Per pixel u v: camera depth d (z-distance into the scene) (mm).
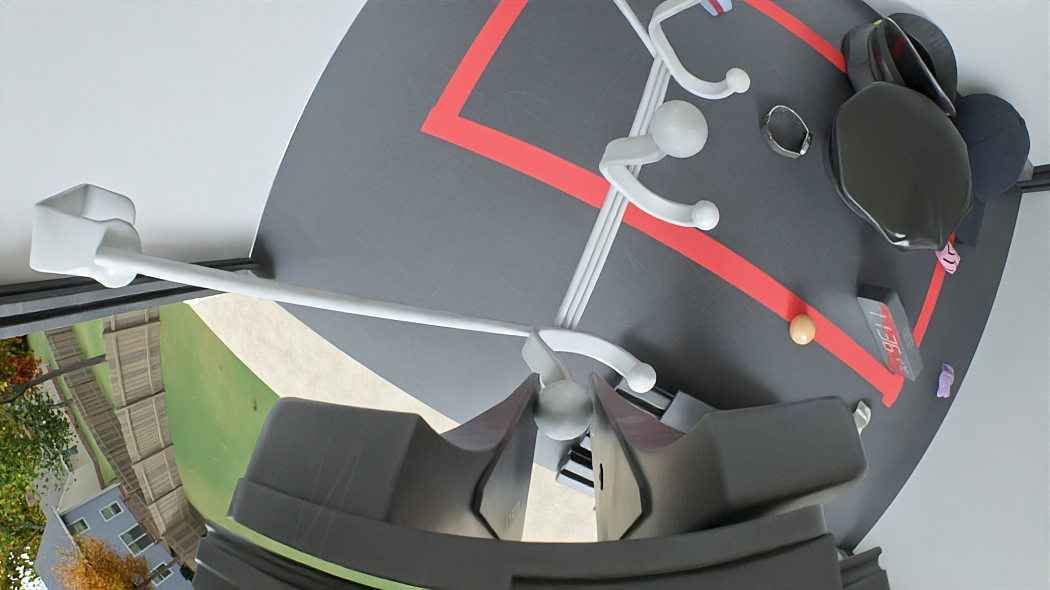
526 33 419
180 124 282
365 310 126
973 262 314
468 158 454
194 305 1712
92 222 50
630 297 445
